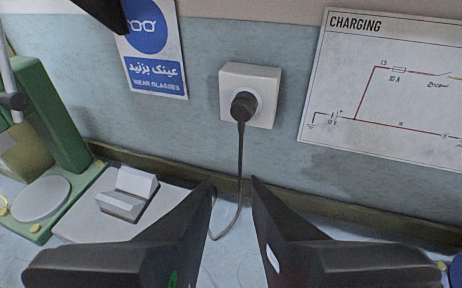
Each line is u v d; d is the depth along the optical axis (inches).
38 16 15.72
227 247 16.88
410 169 13.99
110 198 14.93
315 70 11.92
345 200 17.68
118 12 13.18
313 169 16.69
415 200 15.42
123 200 14.99
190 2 11.98
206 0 11.67
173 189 17.52
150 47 14.24
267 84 11.67
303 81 12.75
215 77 14.42
